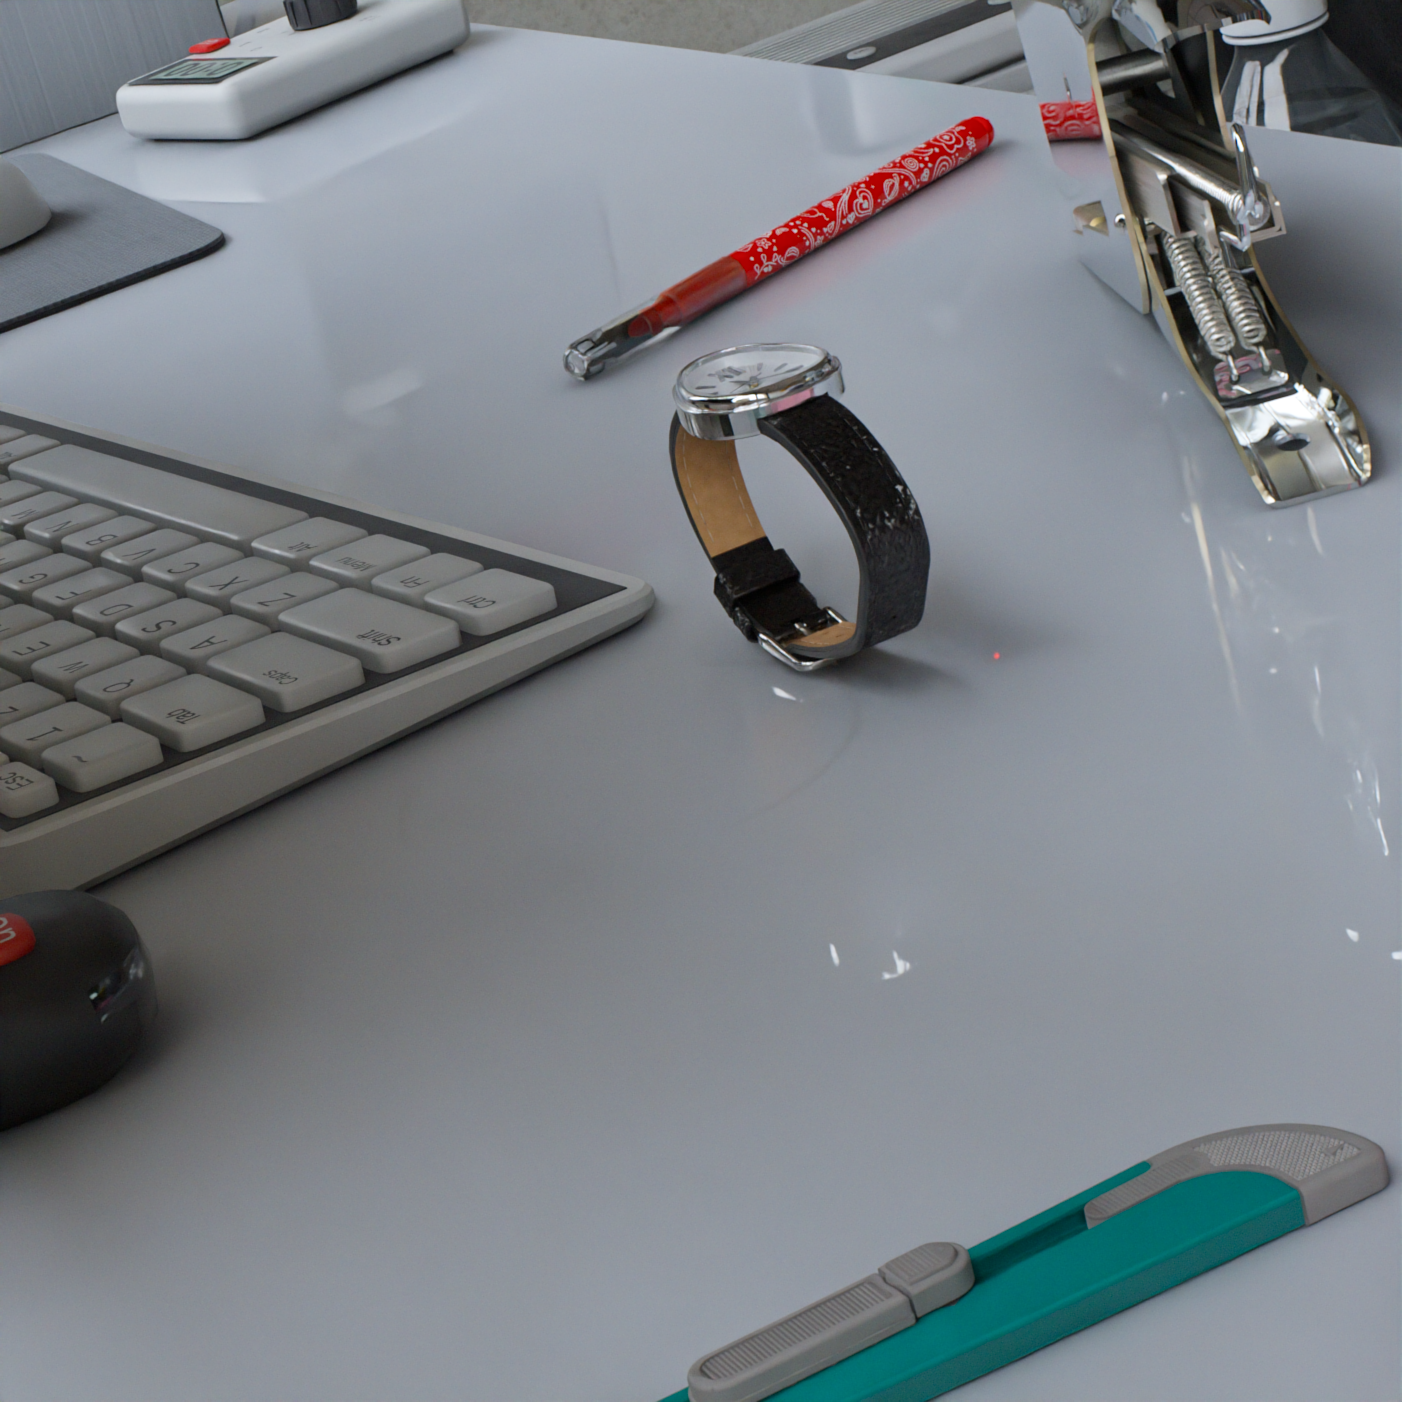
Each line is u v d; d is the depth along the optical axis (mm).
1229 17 541
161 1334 441
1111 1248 381
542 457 721
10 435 820
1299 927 442
